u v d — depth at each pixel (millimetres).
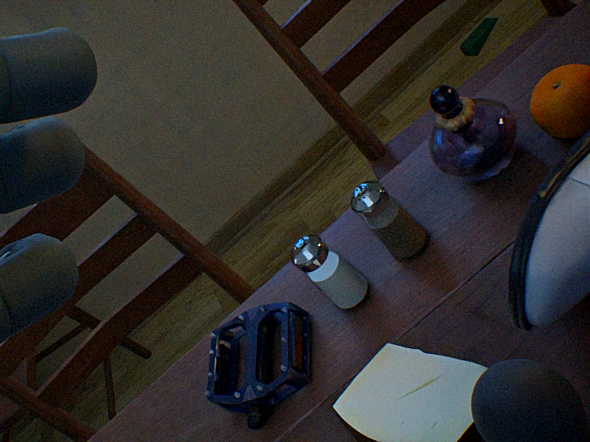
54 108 121
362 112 2049
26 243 138
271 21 1139
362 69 1208
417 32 1990
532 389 467
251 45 1880
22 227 1103
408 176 778
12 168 128
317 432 679
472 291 655
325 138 2059
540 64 745
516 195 680
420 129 1249
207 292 2106
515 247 523
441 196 735
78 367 1223
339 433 664
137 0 1747
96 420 2112
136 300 1196
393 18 1174
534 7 1893
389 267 729
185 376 829
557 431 466
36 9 1694
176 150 1972
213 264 1183
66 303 1177
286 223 2052
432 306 673
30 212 1093
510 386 470
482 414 481
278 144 2046
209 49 1856
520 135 713
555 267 513
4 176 128
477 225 689
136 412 848
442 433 570
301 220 2020
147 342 2156
